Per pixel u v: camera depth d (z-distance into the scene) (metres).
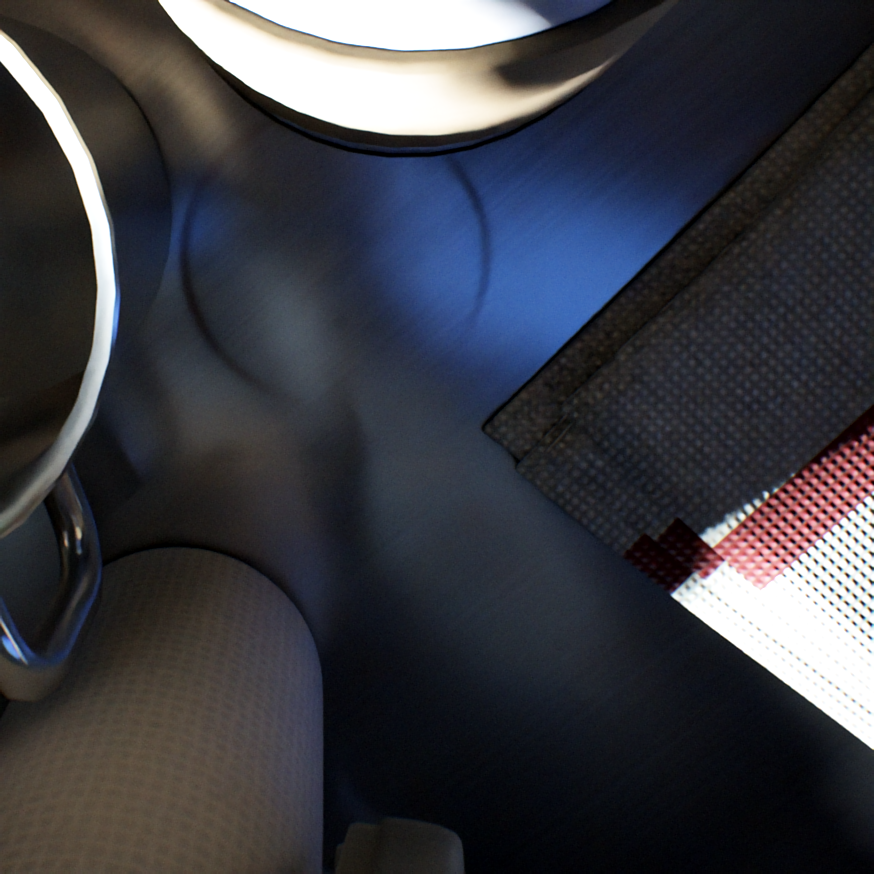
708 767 0.165
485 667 0.165
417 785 0.168
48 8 0.155
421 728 0.167
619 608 0.162
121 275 0.110
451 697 0.166
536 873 0.169
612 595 0.162
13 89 0.155
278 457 0.162
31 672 0.116
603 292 0.156
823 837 0.166
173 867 0.099
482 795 0.168
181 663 0.130
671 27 0.150
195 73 0.155
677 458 0.151
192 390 0.161
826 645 0.153
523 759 0.167
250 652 0.139
